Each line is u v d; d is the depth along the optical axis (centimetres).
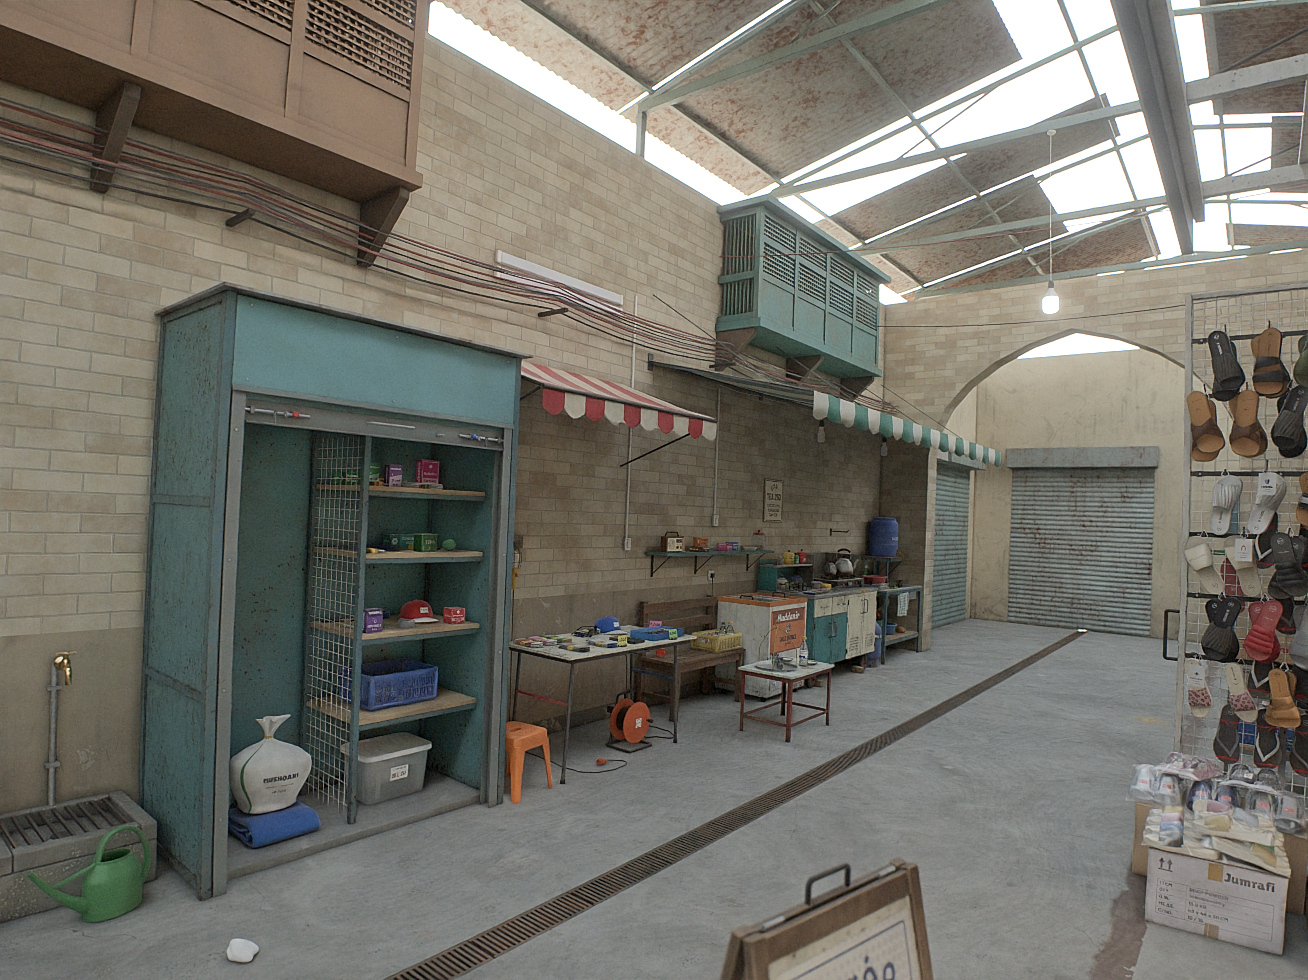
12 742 291.4
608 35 523.1
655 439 604.8
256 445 363.3
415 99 382.5
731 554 692.2
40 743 298.8
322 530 390.1
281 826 326.7
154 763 316.8
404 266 427.7
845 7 523.9
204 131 326.7
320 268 389.3
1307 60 257.1
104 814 295.8
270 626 369.8
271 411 299.6
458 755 414.7
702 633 630.8
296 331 305.7
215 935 257.5
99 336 313.6
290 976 237.7
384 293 418.3
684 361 632.6
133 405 324.4
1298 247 780.3
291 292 377.9
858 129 670.2
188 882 292.4
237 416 288.5
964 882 322.3
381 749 382.8
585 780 433.2
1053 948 270.6
